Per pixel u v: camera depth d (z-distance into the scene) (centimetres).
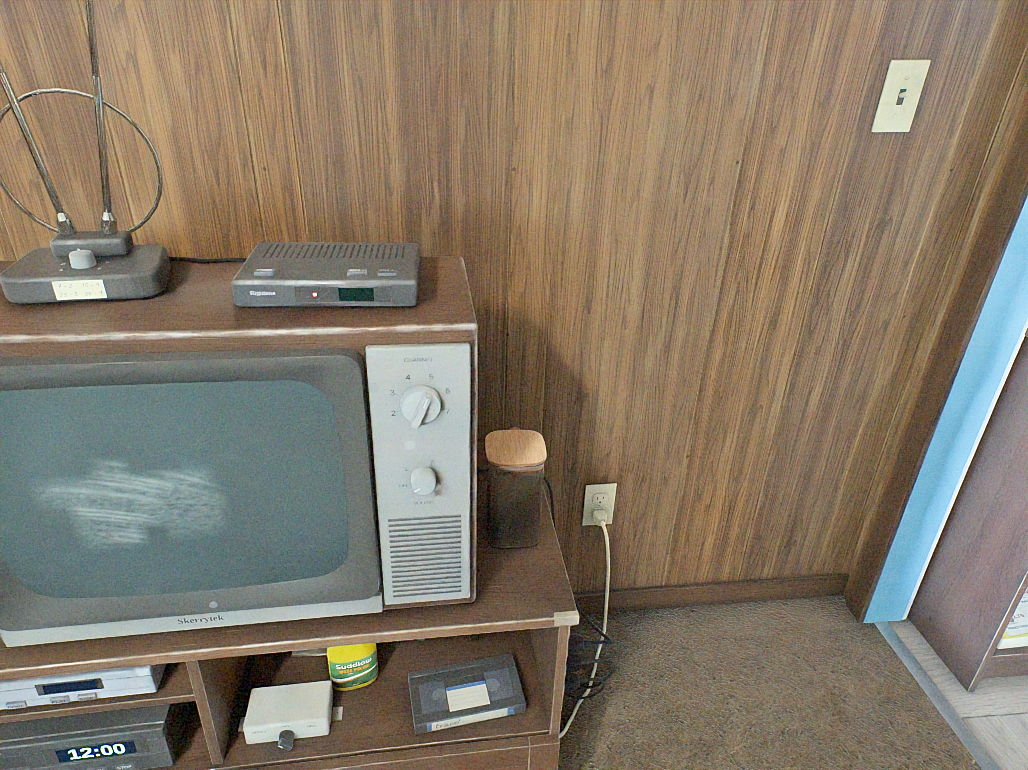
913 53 122.6
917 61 122.8
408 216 124.2
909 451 157.5
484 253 129.4
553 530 120.9
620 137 122.6
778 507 169.9
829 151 128.9
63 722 109.3
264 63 110.0
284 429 85.1
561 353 141.6
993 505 152.7
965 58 124.3
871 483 170.1
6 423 80.2
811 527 174.6
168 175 116.0
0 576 89.7
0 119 82.0
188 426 82.9
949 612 166.8
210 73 109.8
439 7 109.5
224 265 96.2
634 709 155.6
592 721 152.8
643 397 149.4
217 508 88.7
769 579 180.8
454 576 99.9
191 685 108.9
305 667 129.7
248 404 82.9
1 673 95.0
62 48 105.9
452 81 114.7
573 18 112.7
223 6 105.8
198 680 104.8
